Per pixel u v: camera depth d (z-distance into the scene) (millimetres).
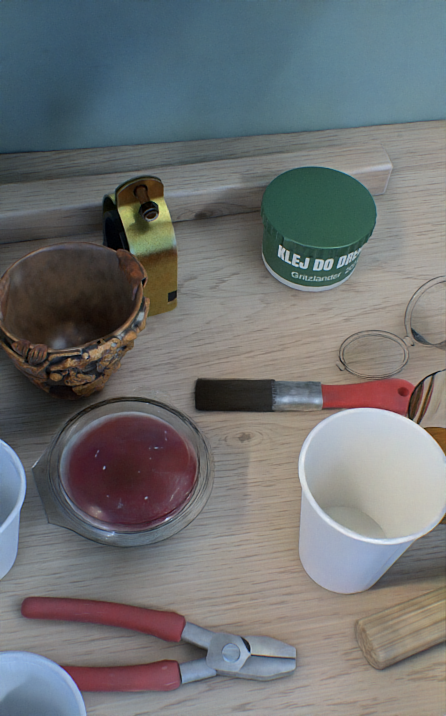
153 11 761
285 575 628
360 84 864
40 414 686
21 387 698
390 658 582
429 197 850
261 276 780
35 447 670
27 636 592
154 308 741
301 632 606
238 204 808
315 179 763
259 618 610
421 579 634
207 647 585
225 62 814
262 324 751
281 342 742
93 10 750
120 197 682
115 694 575
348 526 642
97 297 698
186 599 613
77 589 611
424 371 736
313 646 602
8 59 770
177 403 701
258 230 810
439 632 592
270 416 700
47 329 705
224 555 633
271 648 585
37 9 740
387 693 589
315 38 813
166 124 855
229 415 698
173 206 790
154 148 860
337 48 826
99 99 819
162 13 764
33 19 746
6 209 753
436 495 565
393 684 592
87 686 566
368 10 802
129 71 802
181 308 754
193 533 640
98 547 629
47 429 679
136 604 609
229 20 781
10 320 661
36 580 613
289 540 643
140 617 589
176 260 711
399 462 598
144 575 620
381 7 802
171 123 855
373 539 525
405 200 845
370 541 524
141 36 777
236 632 603
